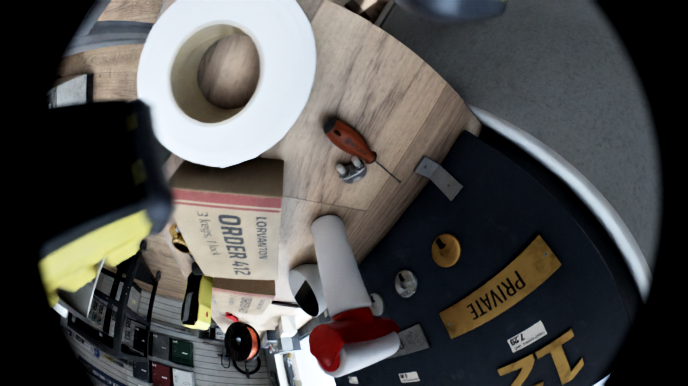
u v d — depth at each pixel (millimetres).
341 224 275
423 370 186
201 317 214
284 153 196
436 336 198
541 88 101
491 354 116
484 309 152
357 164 207
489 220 185
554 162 113
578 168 71
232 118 110
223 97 134
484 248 183
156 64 55
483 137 250
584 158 64
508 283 138
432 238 262
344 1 449
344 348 120
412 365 207
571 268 73
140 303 1102
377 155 234
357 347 128
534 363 60
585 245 64
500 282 147
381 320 178
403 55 153
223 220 147
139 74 50
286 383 928
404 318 262
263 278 233
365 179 255
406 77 172
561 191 124
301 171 219
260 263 206
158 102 74
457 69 217
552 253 99
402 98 188
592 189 59
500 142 220
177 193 113
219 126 109
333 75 155
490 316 142
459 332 168
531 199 137
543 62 87
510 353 96
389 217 331
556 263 91
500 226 170
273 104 114
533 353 70
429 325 216
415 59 158
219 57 107
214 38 86
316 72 149
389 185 276
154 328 1025
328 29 122
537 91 107
